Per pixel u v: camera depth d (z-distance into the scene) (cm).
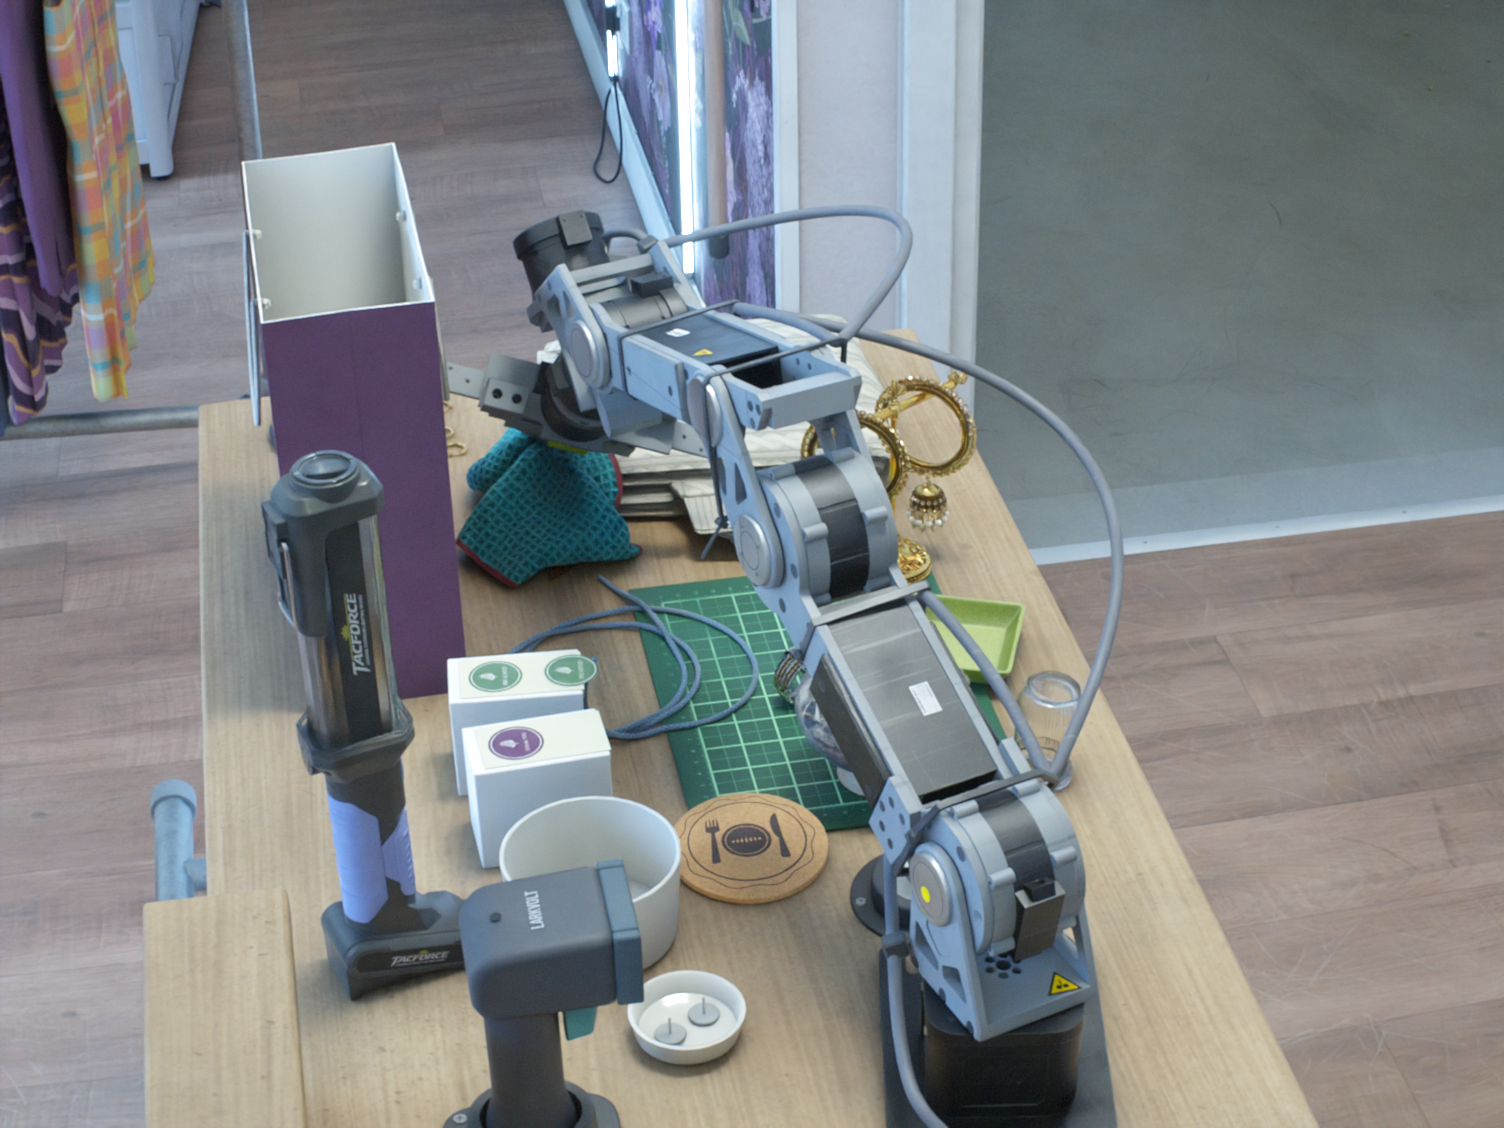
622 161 474.1
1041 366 406.2
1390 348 410.3
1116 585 146.7
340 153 181.3
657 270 167.8
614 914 129.1
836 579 144.6
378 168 182.7
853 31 312.2
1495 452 382.1
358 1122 142.4
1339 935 291.2
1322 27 532.5
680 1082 144.9
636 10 441.3
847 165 322.1
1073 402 396.4
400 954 150.3
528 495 190.3
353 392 163.3
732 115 352.6
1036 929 134.4
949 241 328.4
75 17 322.8
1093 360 407.7
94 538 369.2
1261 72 510.4
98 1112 270.6
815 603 144.6
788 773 168.4
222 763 170.8
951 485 198.8
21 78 314.4
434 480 167.9
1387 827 307.5
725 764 169.4
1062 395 398.3
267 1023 128.0
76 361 415.5
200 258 446.5
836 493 144.2
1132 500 372.0
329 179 182.2
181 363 413.7
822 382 143.6
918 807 136.7
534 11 544.5
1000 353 410.0
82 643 346.5
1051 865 134.0
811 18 310.2
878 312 334.4
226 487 200.9
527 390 179.1
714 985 149.8
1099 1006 147.7
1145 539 362.6
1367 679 333.5
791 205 323.3
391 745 142.6
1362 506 369.6
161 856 207.7
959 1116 140.4
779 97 314.8
